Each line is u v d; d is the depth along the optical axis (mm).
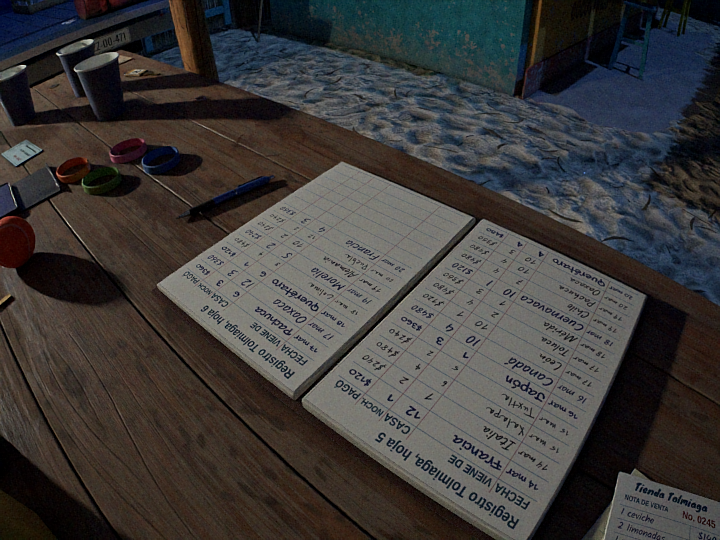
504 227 550
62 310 462
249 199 601
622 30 3303
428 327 422
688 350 405
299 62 3527
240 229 536
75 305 468
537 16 2665
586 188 2206
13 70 828
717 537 268
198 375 409
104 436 356
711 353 399
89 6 2208
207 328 433
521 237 511
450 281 463
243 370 409
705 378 378
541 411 354
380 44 3514
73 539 287
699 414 351
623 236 1934
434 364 392
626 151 2489
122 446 351
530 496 303
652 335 422
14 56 1917
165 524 304
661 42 4485
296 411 377
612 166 2363
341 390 376
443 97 2976
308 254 503
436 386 376
